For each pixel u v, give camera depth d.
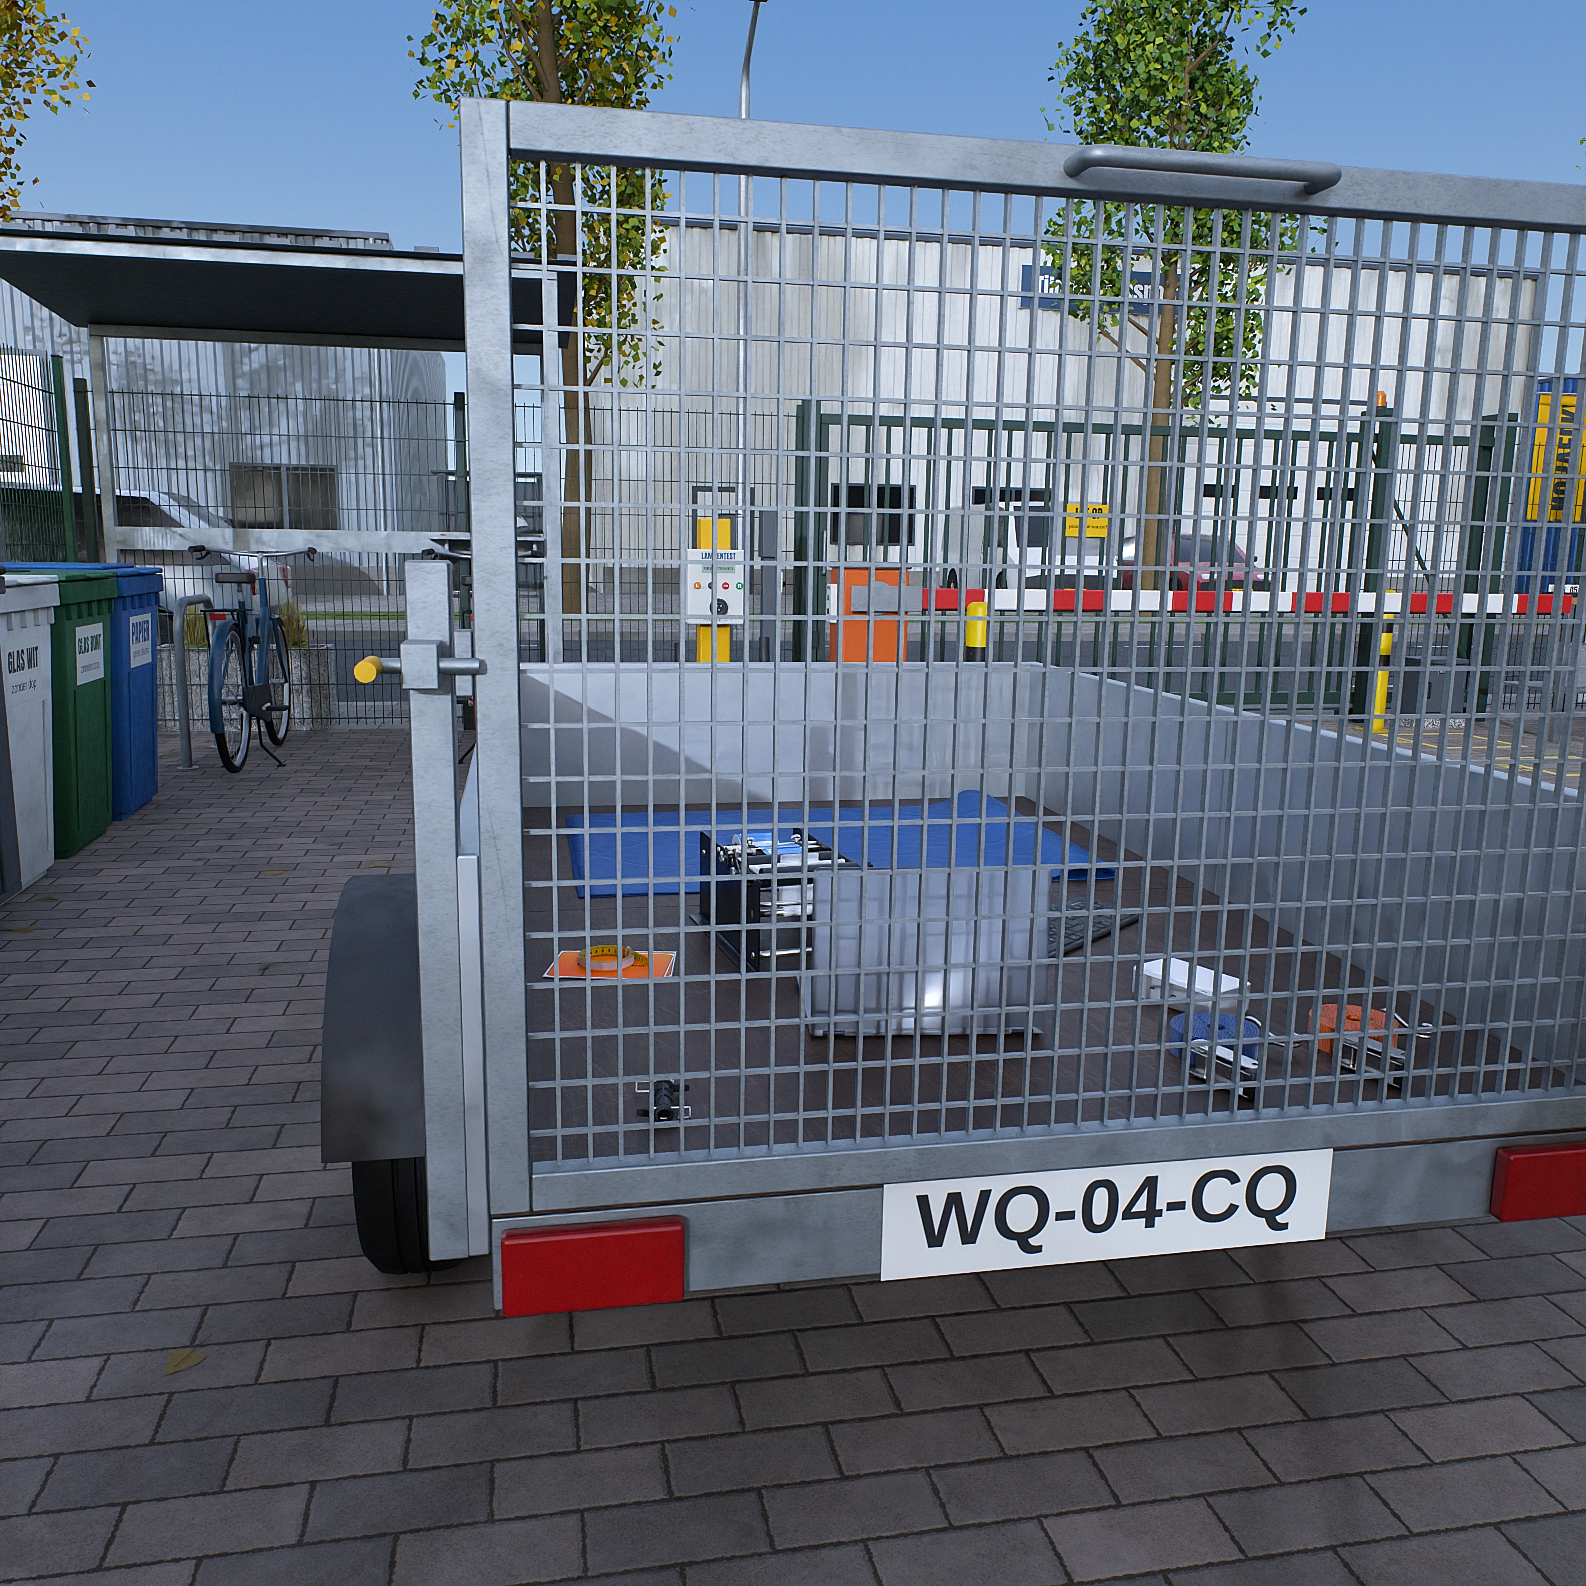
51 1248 2.113
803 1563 1.485
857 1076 1.345
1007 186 1.199
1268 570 1.333
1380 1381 1.828
